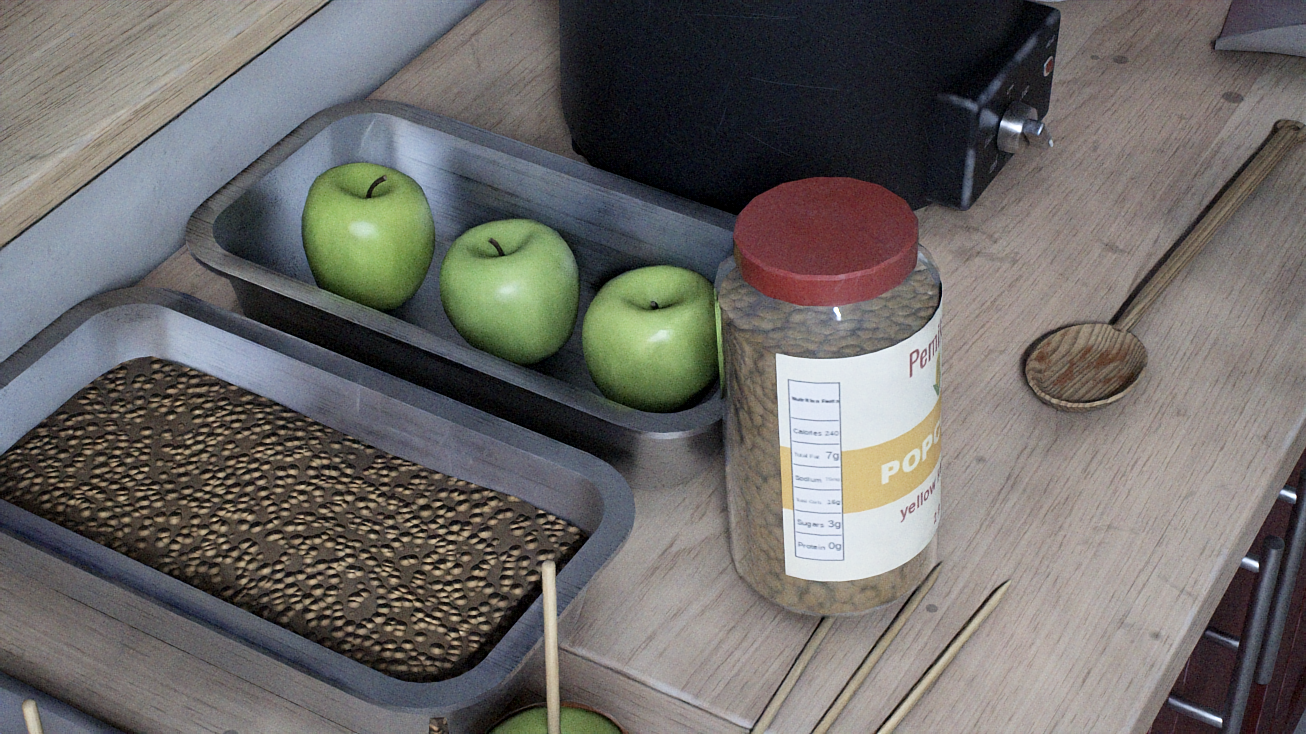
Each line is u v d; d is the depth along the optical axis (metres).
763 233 1.013
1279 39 1.453
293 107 1.387
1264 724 1.870
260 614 1.052
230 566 1.075
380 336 1.163
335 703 1.028
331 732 1.046
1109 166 1.388
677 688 1.067
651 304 1.172
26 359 1.144
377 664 1.026
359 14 1.416
